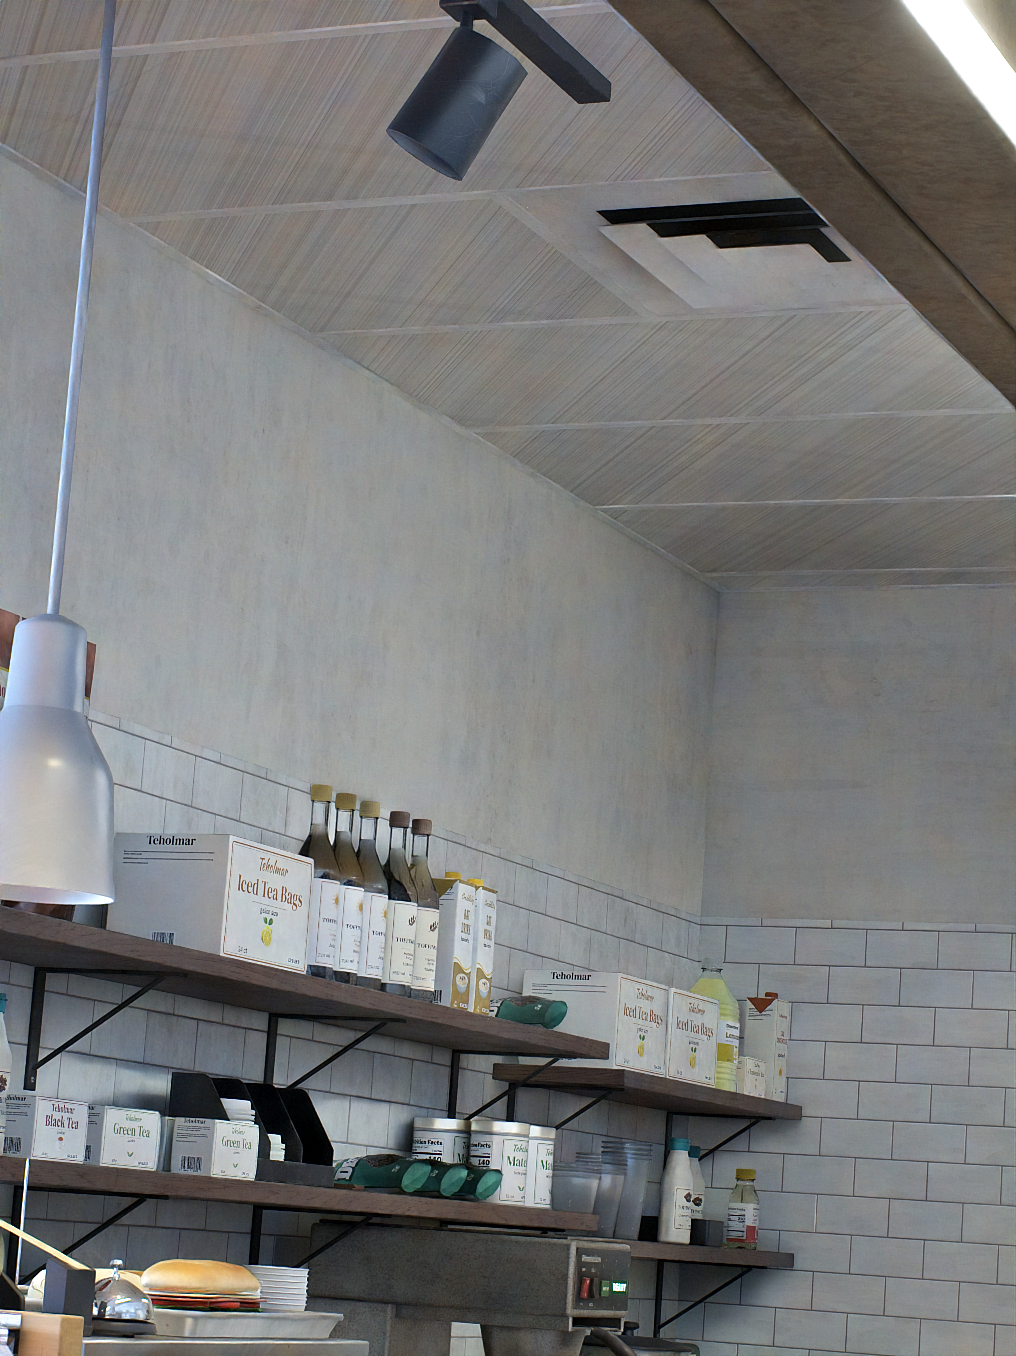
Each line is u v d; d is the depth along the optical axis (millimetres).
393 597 5651
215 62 4120
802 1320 6773
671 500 6329
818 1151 6826
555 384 5540
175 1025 4951
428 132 2855
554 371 5458
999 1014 6728
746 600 7116
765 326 5111
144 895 4668
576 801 6396
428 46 4013
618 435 5856
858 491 6150
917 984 6808
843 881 6913
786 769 7008
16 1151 4158
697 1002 6349
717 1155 6910
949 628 6923
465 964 5364
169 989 4851
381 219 4708
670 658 6867
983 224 527
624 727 6628
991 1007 6737
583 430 5838
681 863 6921
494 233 4737
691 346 5252
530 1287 5020
